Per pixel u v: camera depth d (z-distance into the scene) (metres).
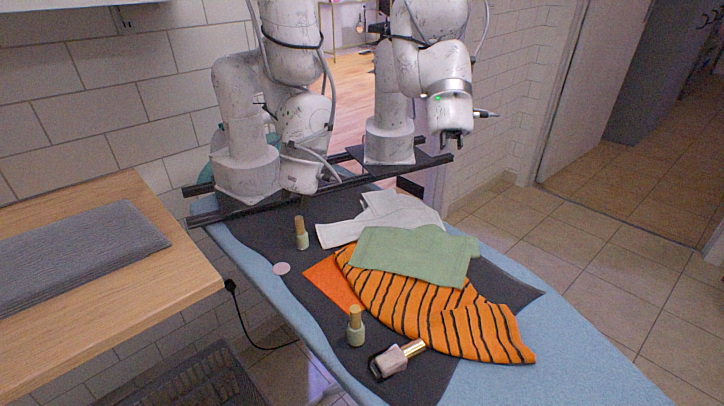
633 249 1.978
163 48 0.872
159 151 0.962
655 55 2.679
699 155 2.869
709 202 2.336
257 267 0.653
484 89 1.936
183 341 1.275
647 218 2.205
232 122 0.717
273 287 0.613
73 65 0.776
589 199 2.382
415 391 0.462
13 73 0.721
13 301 0.545
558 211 2.277
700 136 3.159
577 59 2.094
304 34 0.511
